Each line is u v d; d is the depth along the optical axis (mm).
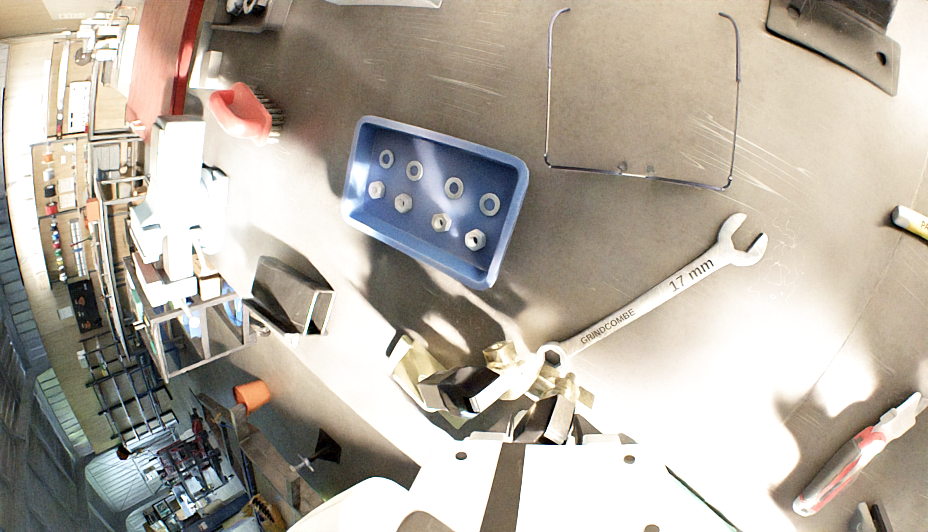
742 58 179
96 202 2475
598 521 116
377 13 323
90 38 1548
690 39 195
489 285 311
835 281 181
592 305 292
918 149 112
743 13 165
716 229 226
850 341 179
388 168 363
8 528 1419
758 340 224
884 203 143
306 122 418
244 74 478
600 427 315
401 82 331
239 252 596
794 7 139
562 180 279
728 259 220
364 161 367
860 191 154
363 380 480
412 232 367
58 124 2610
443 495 139
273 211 502
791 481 220
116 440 5596
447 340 383
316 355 529
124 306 5052
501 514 117
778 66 166
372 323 439
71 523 3389
